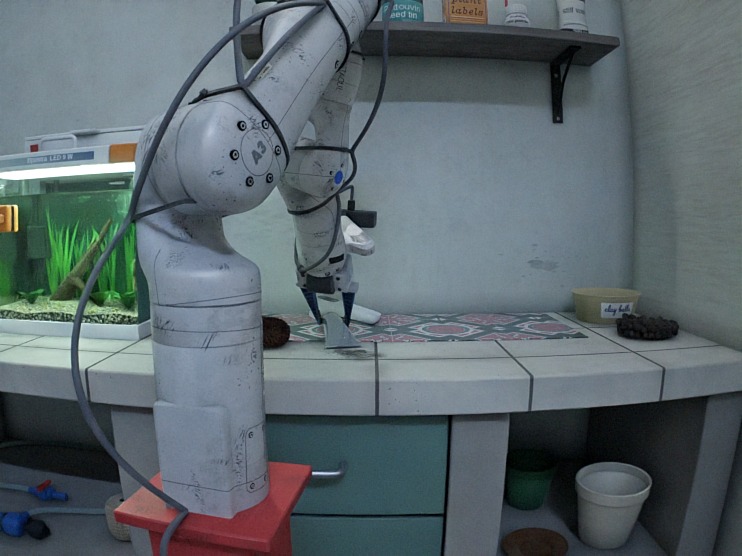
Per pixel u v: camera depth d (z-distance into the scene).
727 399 0.679
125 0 1.119
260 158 0.389
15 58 1.133
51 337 0.852
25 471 1.017
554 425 1.175
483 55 1.090
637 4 1.010
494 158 1.133
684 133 0.890
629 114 1.118
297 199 0.748
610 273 1.147
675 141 0.927
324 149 0.666
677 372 0.657
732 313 0.750
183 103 1.136
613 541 0.770
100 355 0.749
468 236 1.147
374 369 0.710
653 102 1.003
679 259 0.933
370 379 0.666
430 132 1.132
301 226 0.755
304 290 0.903
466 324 1.008
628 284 1.148
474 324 1.007
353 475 0.701
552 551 0.785
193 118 0.367
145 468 0.701
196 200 0.383
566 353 0.770
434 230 1.147
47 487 0.918
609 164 1.128
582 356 0.747
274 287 1.163
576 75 1.115
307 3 0.422
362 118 1.132
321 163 0.668
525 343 0.846
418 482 0.701
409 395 0.665
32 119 1.144
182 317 0.382
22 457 1.085
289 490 0.443
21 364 0.674
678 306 0.934
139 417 0.695
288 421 0.697
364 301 1.161
